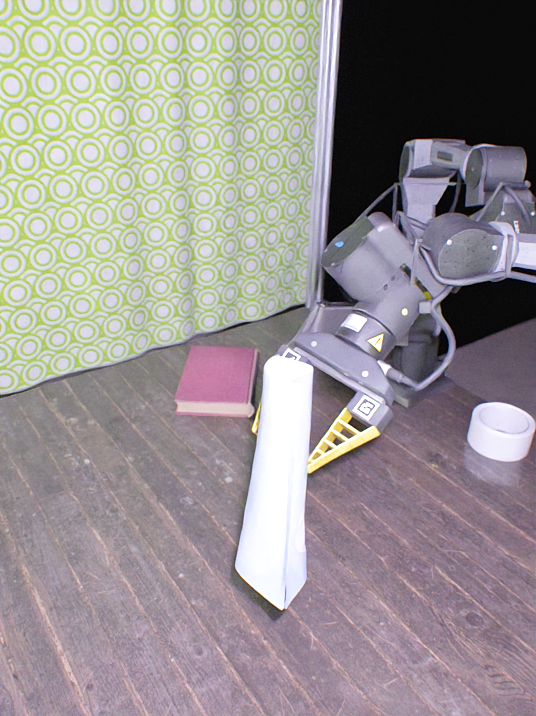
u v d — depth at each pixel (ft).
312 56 3.947
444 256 1.795
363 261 1.785
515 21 6.784
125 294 3.871
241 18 3.574
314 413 3.575
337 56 3.900
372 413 1.781
